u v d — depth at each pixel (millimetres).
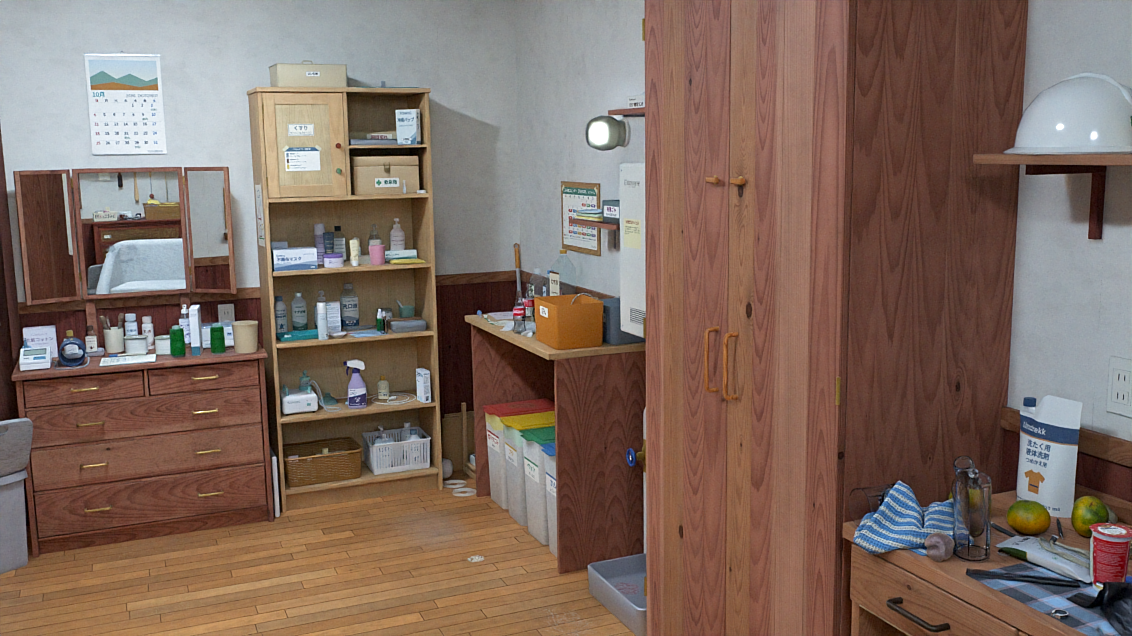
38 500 4197
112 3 4446
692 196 2752
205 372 4386
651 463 3088
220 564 4121
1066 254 2265
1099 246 2188
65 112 4431
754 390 2550
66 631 3563
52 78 4395
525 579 3932
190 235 4622
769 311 2465
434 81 5042
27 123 4381
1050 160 1973
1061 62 2240
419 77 5011
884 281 2254
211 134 4674
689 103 2730
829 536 2317
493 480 4775
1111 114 1929
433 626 3557
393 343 5113
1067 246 2261
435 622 3587
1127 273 2132
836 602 2326
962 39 2248
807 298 2324
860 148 2181
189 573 4038
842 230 2195
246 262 4810
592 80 4395
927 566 1962
